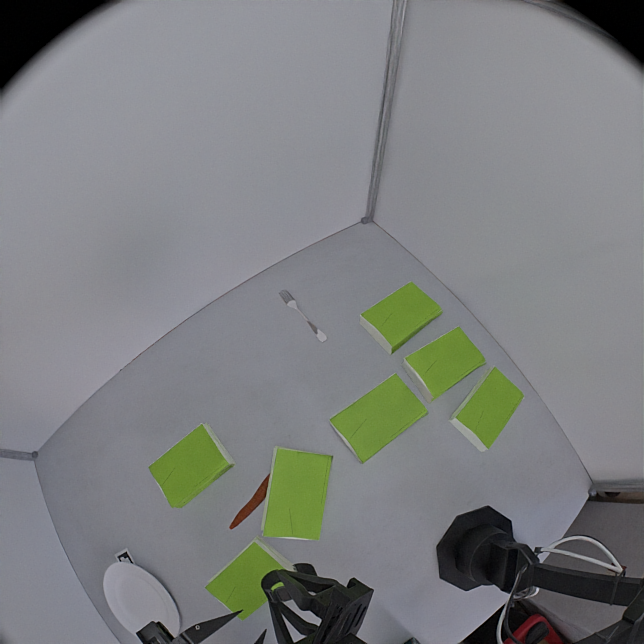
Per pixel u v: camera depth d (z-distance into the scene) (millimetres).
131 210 321
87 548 430
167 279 500
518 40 120
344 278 687
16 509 330
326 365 608
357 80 324
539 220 345
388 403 541
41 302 296
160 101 201
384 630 412
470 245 527
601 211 232
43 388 413
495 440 555
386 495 519
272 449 546
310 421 567
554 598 730
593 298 332
